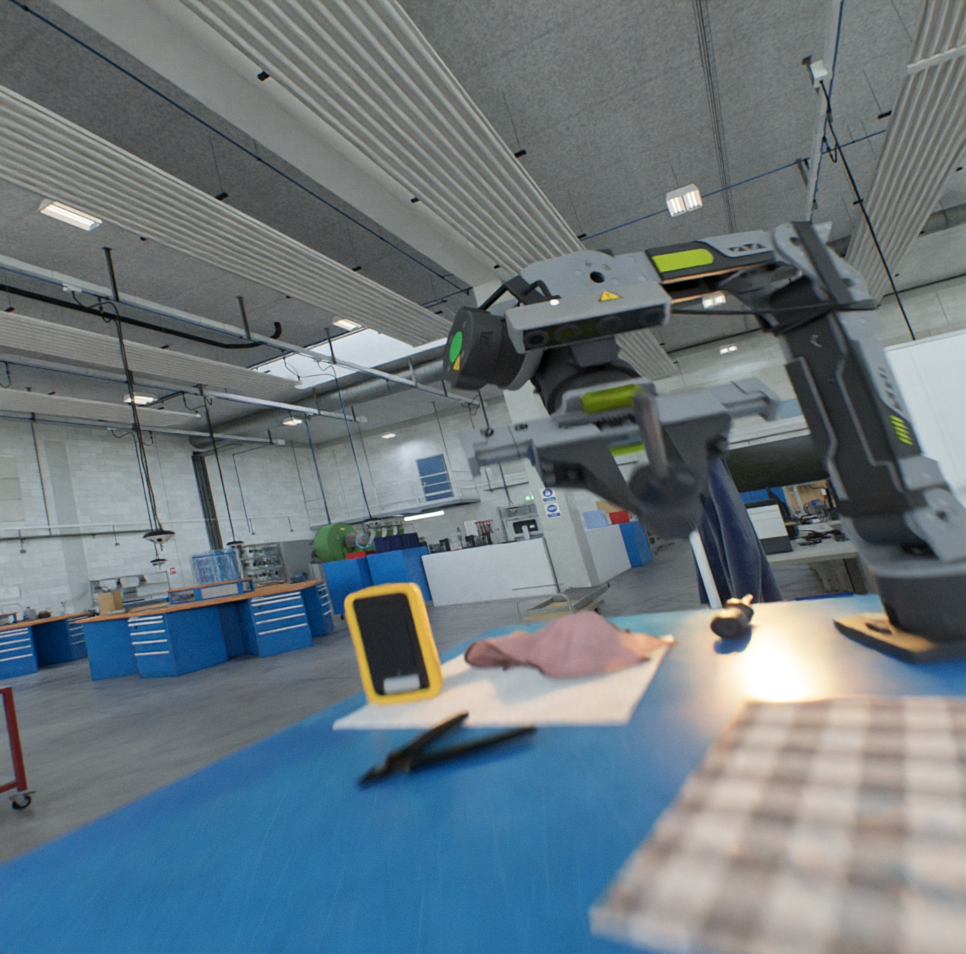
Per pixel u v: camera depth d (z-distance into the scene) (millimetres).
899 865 220
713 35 5667
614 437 362
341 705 602
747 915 207
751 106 6787
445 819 317
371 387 14576
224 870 298
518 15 5116
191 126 5791
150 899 281
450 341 428
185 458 16982
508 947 211
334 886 268
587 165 7428
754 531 1976
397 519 20740
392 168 5729
